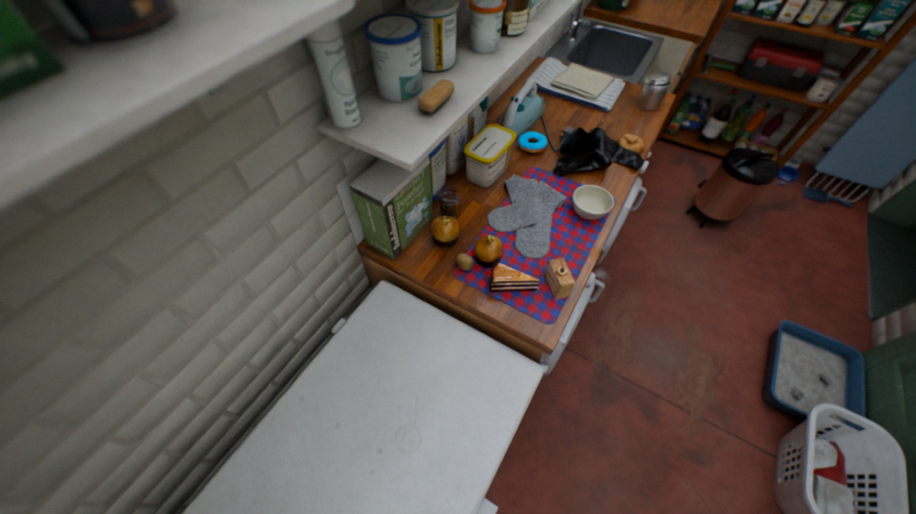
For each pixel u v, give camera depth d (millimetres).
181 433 813
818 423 1529
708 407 1699
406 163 681
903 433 1409
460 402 892
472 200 1188
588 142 1195
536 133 1327
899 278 2088
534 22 998
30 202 438
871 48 2059
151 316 633
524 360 951
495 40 883
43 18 383
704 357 1832
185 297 671
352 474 807
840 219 2344
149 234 568
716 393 1735
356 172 930
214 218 653
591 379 1772
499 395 901
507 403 891
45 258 471
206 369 791
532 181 1188
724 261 2161
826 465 1433
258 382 967
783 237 2262
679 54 1925
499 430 857
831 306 1994
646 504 1488
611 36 1946
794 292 2043
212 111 569
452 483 797
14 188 261
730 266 2141
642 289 2054
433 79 838
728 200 2090
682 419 1670
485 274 1026
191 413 809
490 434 852
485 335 993
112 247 535
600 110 1465
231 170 642
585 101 1468
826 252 2198
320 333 1127
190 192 597
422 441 844
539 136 1320
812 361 1775
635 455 1588
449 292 996
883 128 2125
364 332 995
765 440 1621
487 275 1024
